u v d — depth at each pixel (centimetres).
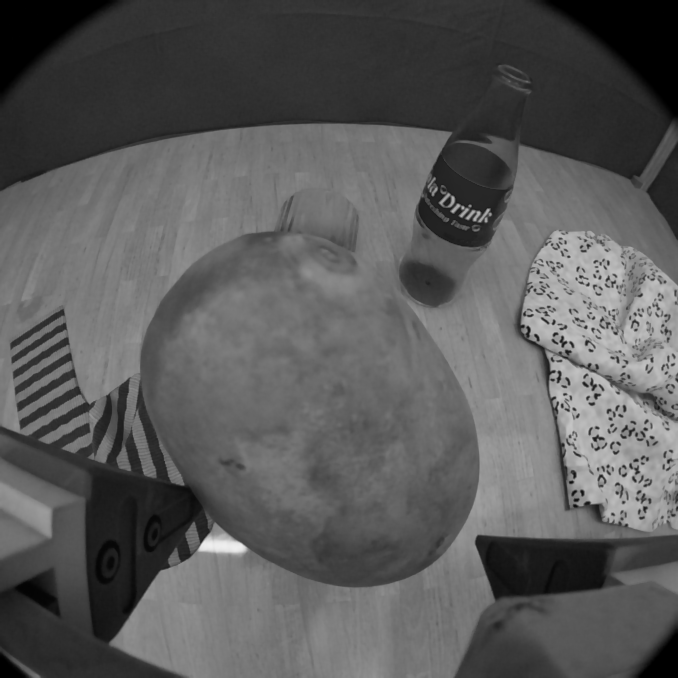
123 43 27.0
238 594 22.8
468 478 8.5
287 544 7.3
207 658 20.5
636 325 30.4
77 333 29.9
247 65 34.4
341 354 6.1
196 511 9.2
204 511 24.6
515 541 7.5
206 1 24.6
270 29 30.1
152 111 38.2
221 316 5.8
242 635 21.5
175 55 30.9
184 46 30.0
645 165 44.0
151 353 6.5
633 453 25.9
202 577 23.0
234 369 5.8
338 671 20.8
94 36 24.1
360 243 34.8
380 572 8.3
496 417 28.7
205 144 41.1
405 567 8.6
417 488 7.3
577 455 25.8
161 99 36.7
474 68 34.8
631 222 42.1
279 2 26.7
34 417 26.2
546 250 35.8
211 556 23.7
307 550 7.4
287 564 8.1
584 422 28.0
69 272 32.6
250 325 5.8
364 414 6.4
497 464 27.2
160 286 32.1
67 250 33.8
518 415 28.9
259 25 29.3
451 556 24.4
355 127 43.6
